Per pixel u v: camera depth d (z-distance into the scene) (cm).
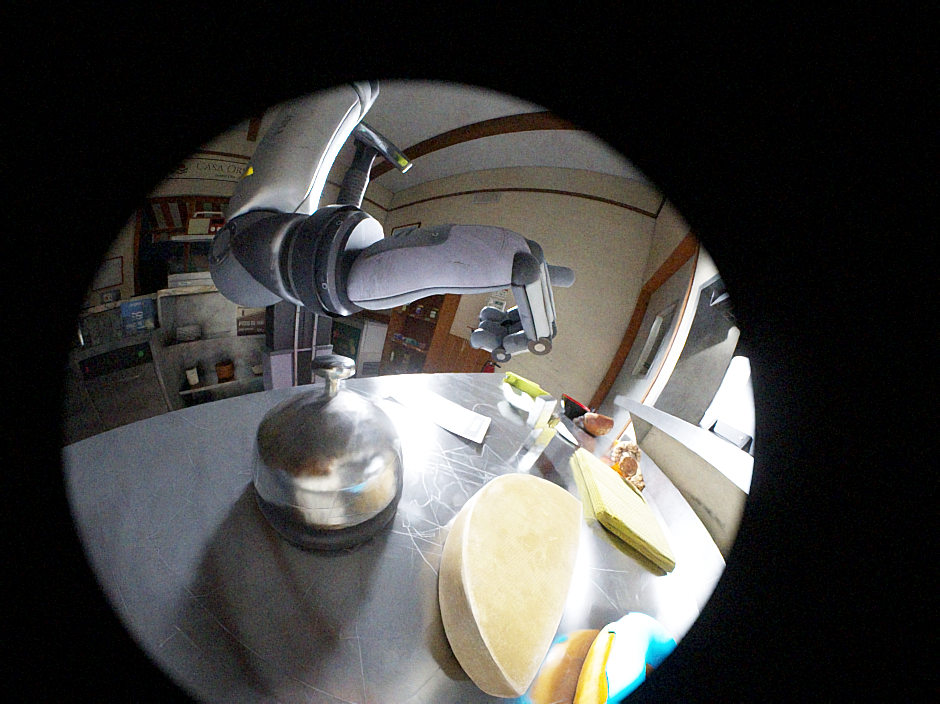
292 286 6.8
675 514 11.2
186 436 8.3
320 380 69.8
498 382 51.8
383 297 6.9
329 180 109.7
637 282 54.3
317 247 5.4
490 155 61.1
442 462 14.5
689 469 12.0
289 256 5.5
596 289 81.9
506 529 7.0
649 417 20.8
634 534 8.9
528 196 78.0
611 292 73.8
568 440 28.6
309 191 5.7
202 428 9.5
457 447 16.8
